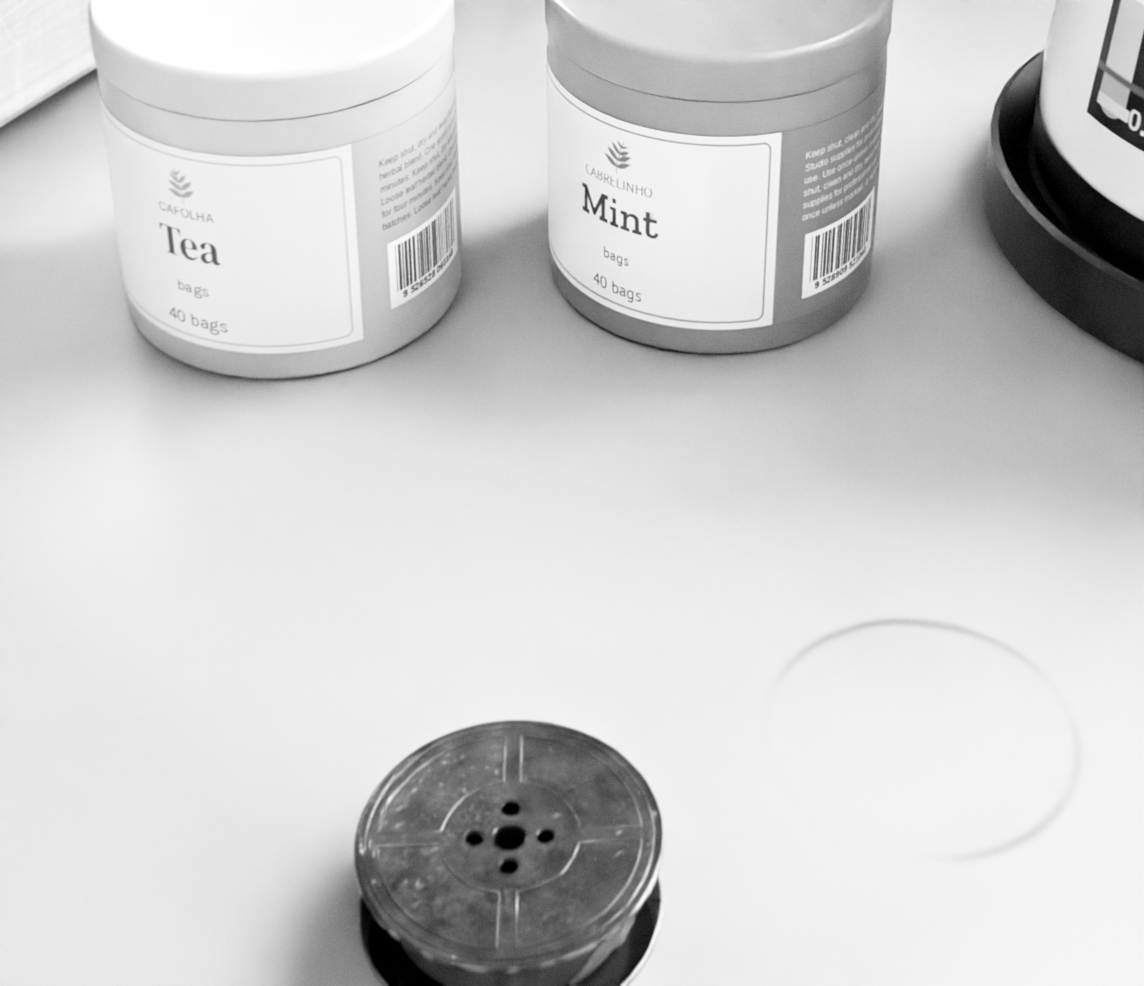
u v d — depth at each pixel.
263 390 0.501
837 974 0.362
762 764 0.403
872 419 0.498
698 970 0.362
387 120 0.484
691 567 0.451
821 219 0.508
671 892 0.376
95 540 0.453
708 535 0.460
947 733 0.411
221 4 0.493
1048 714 0.416
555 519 0.463
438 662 0.424
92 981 0.357
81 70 0.604
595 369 0.512
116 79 0.478
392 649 0.427
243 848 0.382
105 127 0.498
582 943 0.346
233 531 0.457
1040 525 0.466
